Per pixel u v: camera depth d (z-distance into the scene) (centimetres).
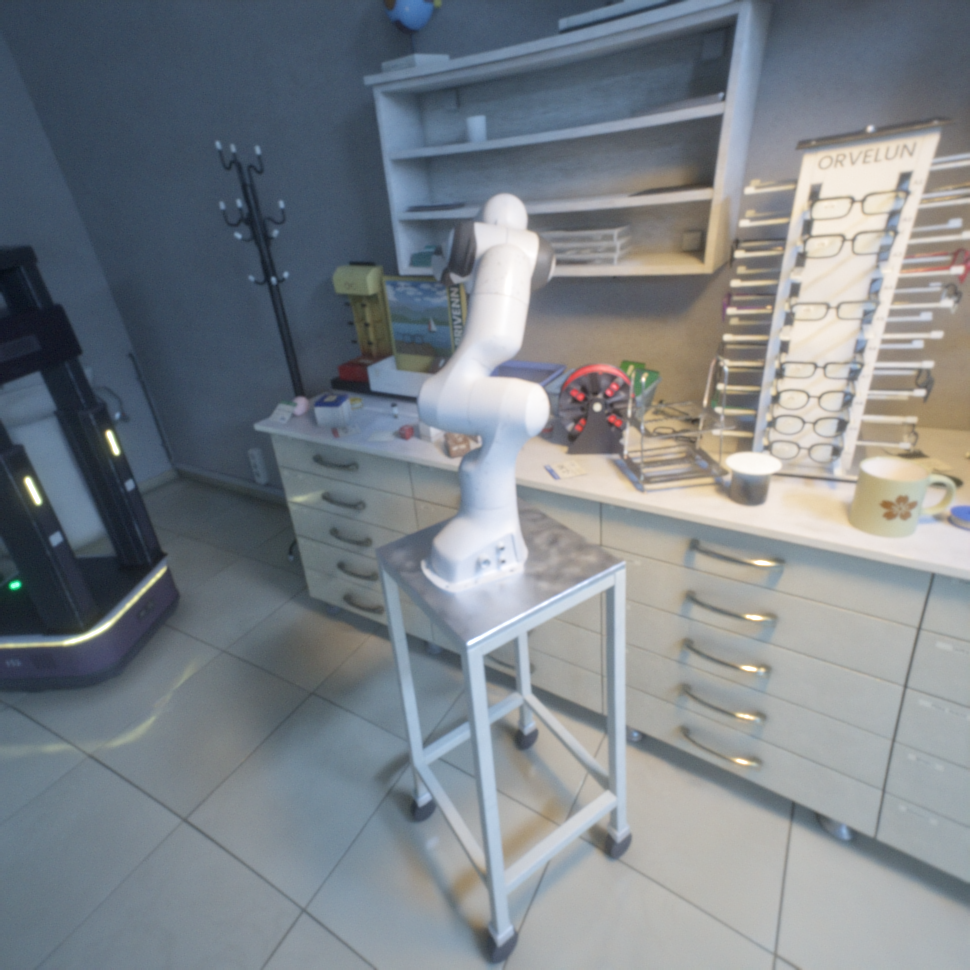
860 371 125.5
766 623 138.4
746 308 139.3
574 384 159.7
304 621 246.6
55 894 168.6
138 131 271.8
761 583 137.6
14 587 245.2
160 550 251.6
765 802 168.7
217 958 150.5
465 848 142.7
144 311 326.4
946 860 143.8
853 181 121.9
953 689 127.1
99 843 178.0
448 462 170.5
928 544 121.1
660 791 172.2
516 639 168.6
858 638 132.0
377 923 151.6
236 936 153.5
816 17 144.2
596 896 152.0
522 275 111.6
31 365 199.5
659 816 166.6
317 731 199.1
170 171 271.8
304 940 150.8
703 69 156.5
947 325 153.1
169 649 241.7
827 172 122.7
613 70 166.2
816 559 129.2
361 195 224.0
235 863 167.4
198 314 304.1
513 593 116.4
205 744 200.5
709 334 179.3
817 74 147.3
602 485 150.7
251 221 217.0
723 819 165.3
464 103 190.1
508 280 110.1
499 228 120.2
